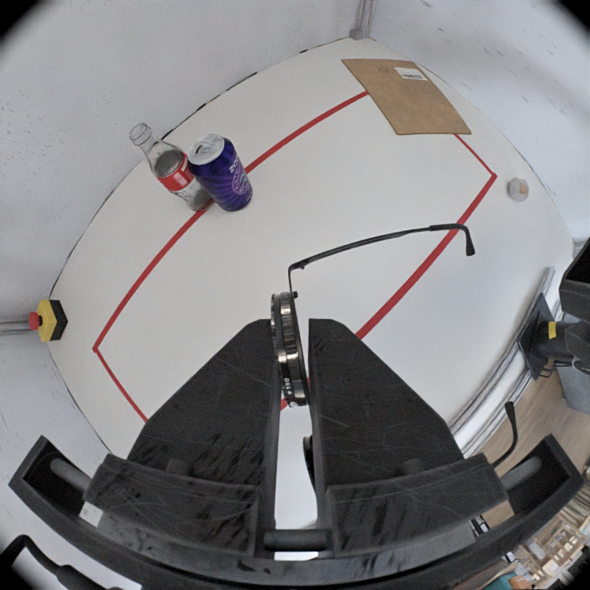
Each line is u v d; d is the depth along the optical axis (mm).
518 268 297
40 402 226
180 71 227
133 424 305
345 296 305
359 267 306
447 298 300
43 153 147
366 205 309
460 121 308
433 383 295
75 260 323
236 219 314
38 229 218
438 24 184
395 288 303
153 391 307
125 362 310
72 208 265
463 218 304
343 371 65
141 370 309
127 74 165
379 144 313
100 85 145
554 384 953
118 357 311
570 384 775
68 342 316
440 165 309
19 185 137
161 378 307
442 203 306
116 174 306
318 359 71
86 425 297
